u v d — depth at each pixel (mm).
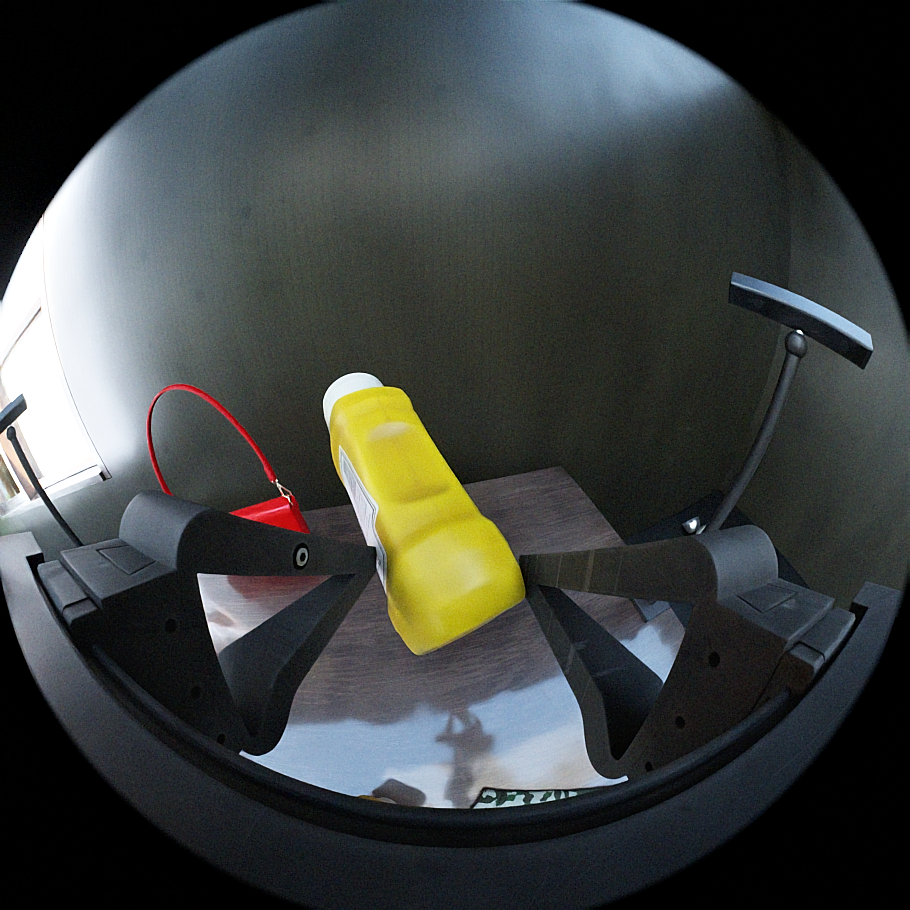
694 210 434
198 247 297
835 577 497
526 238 465
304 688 297
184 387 278
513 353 614
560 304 567
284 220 337
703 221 456
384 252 429
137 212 174
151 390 403
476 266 484
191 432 494
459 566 73
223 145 184
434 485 97
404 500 89
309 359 506
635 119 262
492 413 692
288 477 640
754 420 1201
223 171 224
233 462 572
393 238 417
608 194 413
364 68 159
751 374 943
